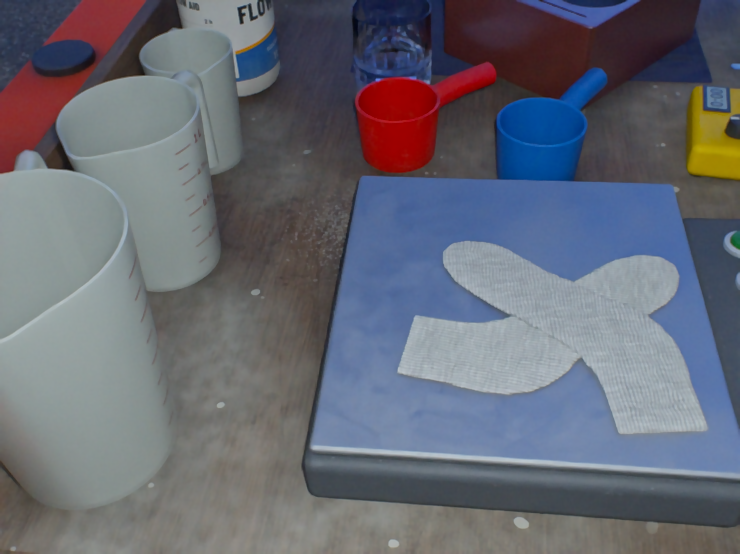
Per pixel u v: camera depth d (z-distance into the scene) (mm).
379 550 522
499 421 516
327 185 808
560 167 747
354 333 577
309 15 1081
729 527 523
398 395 535
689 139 791
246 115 909
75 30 1256
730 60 945
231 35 875
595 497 502
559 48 851
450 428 514
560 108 782
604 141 840
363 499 537
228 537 534
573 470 494
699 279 633
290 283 707
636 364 541
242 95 931
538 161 739
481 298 594
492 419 517
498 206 673
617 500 501
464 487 510
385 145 789
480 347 558
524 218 660
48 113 1083
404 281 613
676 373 533
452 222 661
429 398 532
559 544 520
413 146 790
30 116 1079
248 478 566
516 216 663
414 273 619
